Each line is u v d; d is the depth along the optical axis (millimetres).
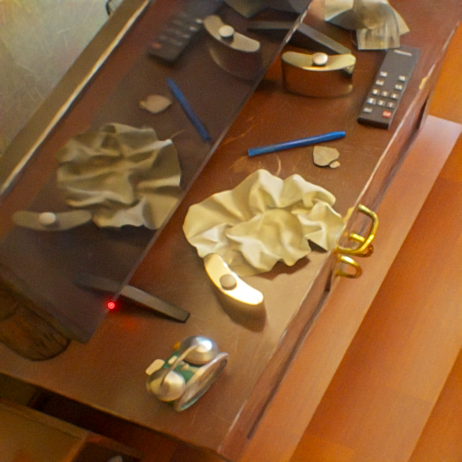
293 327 1356
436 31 1343
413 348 1743
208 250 1144
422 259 1828
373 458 1648
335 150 1242
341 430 1672
